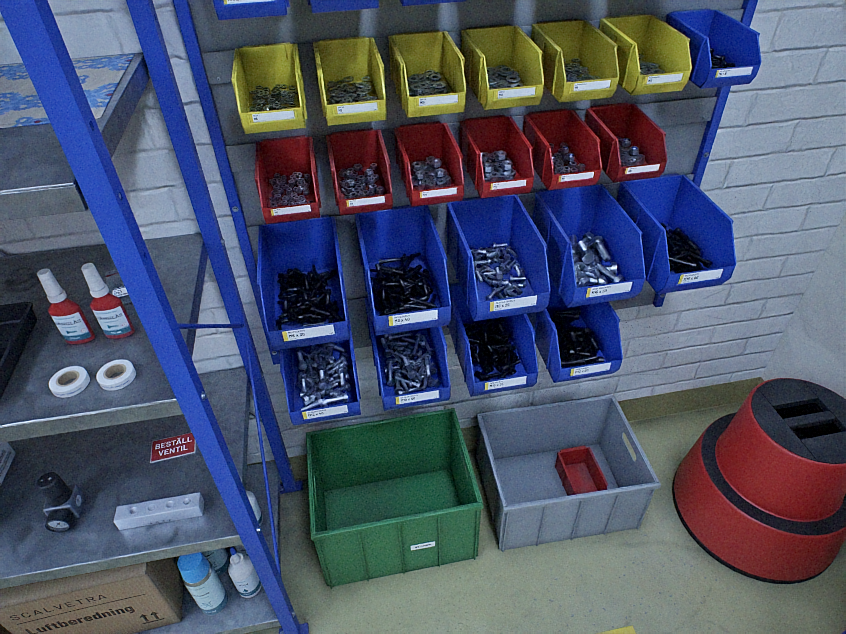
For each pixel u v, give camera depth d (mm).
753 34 967
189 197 1112
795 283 1600
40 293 1015
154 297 710
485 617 1433
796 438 1327
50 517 1064
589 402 1662
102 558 1047
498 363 1341
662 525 1603
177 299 994
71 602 1172
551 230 1180
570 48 1047
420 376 1287
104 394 835
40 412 812
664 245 1126
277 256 1211
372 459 1649
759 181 1347
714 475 1488
